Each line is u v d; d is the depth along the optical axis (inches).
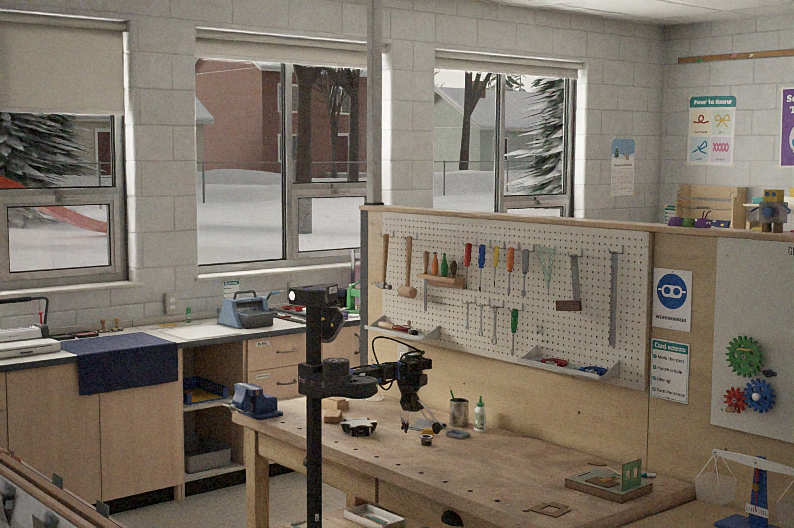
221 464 221.79
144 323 228.38
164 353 206.46
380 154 182.67
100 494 201.44
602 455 145.20
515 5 294.95
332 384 125.13
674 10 304.97
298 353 229.04
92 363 196.65
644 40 335.96
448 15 280.42
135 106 224.29
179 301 235.17
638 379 138.05
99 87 221.66
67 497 71.56
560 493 129.58
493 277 157.73
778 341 122.09
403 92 272.44
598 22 320.50
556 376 150.84
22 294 211.12
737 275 125.69
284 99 255.41
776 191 123.59
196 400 219.50
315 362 128.07
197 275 237.67
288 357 227.39
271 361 224.59
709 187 332.80
